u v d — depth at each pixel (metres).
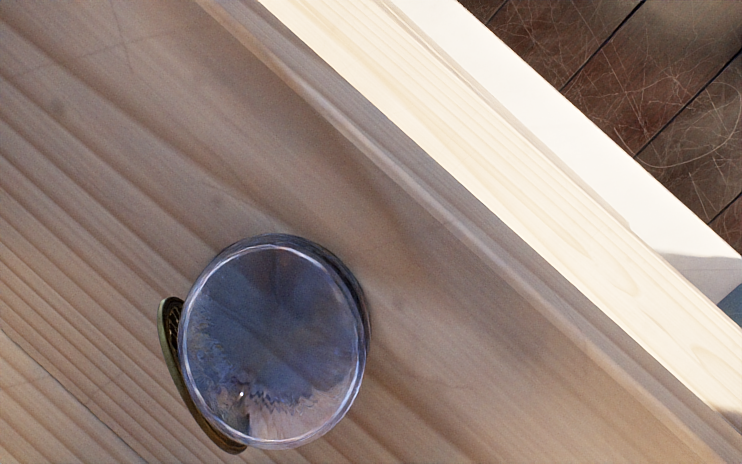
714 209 1.066
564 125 0.978
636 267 0.590
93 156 0.214
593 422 0.200
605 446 0.201
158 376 0.225
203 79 0.202
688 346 0.595
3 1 0.209
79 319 0.227
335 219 0.203
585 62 1.060
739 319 0.904
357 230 0.202
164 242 0.215
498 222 0.220
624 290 0.596
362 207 0.201
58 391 0.234
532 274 0.205
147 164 0.211
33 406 0.237
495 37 0.973
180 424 0.227
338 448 0.218
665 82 1.043
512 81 0.980
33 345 0.232
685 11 1.019
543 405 0.202
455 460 0.211
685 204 1.073
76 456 0.238
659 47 1.035
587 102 1.070
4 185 0.222
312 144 0.200
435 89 0.592
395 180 0.197
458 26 0.979
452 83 0.589
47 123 0.215
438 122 0.598
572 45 1.058
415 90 0.596
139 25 0.203
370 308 0.206
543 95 0.976
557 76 1.071
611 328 0.217
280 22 0.224
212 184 0.208
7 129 0.218
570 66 1.065
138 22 0.202
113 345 0.226
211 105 0.203
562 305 0.202
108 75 0.208
